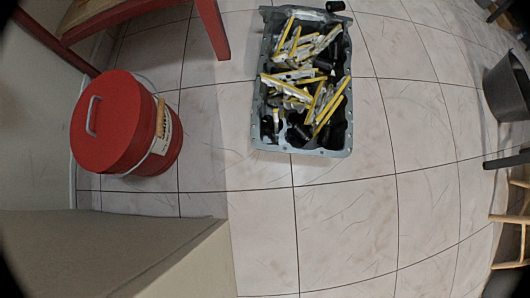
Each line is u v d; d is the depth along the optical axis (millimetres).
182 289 155
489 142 525
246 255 479
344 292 450
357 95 559
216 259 285
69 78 422
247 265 473
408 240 473
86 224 255
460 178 503
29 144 275
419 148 526
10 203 185
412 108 552
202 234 280
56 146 380
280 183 514
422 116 547
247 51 590
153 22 633
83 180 478
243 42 598
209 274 240
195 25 619
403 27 621
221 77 574
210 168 523
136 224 319
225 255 344
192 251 202
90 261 119
